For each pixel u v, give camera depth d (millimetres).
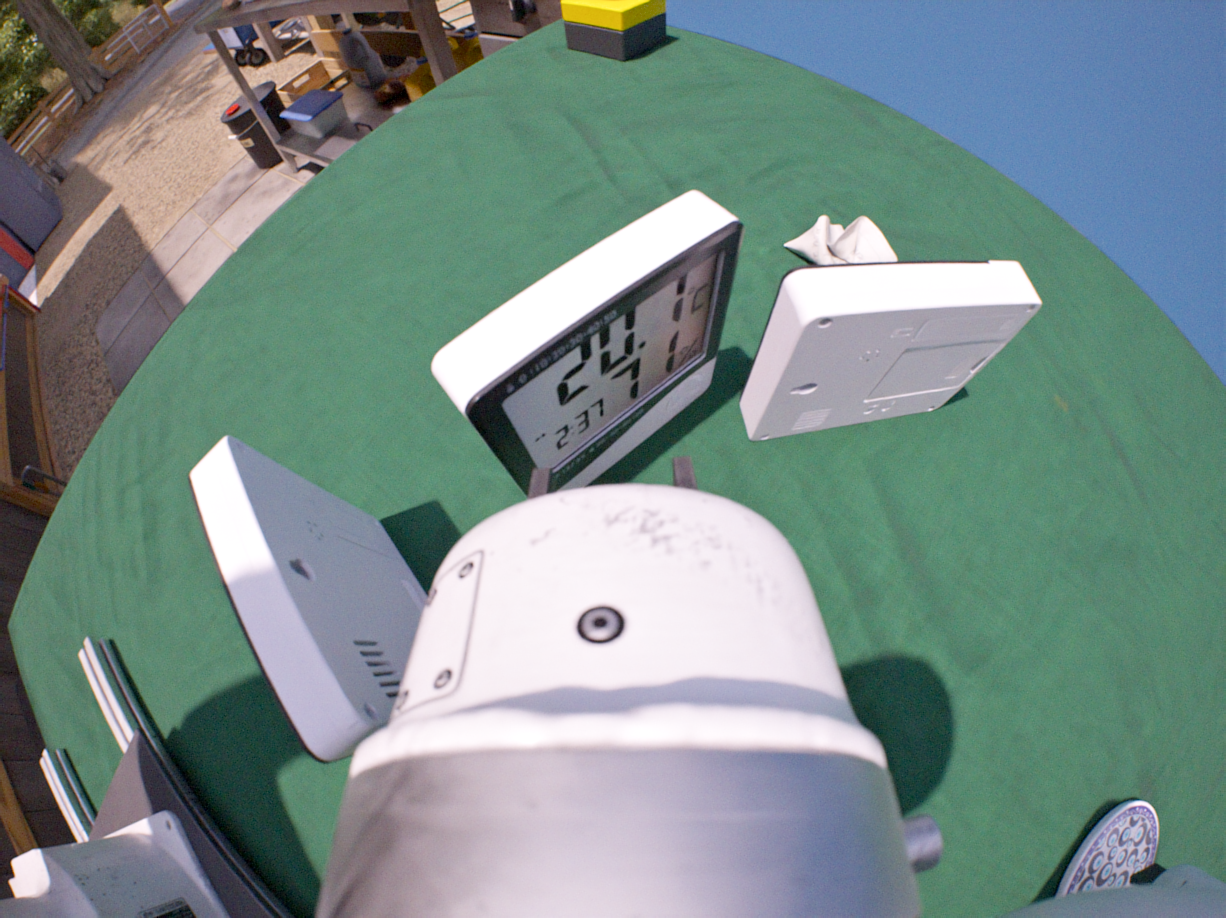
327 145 1476
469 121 331
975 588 196
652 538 76
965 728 175
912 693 184
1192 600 169
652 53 355
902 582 201
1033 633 184
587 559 73
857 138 302
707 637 62
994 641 186
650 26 336
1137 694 160
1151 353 229
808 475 221
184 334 287
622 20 310
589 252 133
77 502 249
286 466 241
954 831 158
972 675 183
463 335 126
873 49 281
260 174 1811
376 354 260
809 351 155
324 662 101
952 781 167
